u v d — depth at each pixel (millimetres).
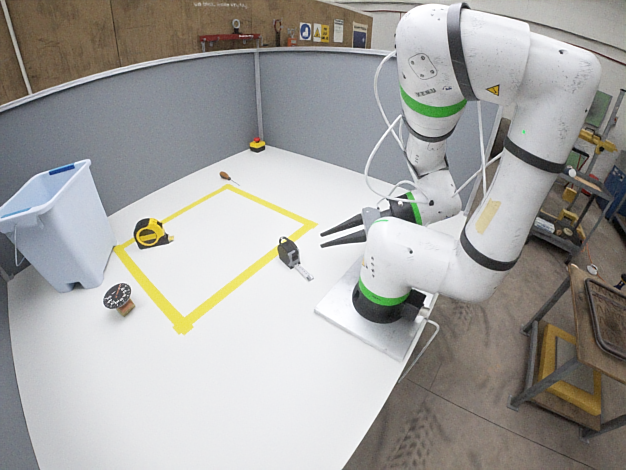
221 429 428
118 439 367
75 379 443
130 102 874
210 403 469
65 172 652
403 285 548
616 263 1933
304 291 728
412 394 1186
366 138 1201
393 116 1062
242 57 1224
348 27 2787
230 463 376
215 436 415
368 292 602
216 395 485
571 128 231
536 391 913
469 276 449
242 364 549
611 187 2684
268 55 1249
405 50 285
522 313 1549
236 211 1028
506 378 1192
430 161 596
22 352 452
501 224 366
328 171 1330
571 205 2155
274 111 1443
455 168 1013
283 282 751
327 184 1218
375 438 1016
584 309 859
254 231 931
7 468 200
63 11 767
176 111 1078
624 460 637
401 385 1230
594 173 3240
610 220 2600
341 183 1231
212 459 377
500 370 1238
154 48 1323
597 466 669
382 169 1238
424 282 500
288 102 1351
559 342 1121
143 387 471
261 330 625
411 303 596
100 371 477
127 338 563
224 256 826
